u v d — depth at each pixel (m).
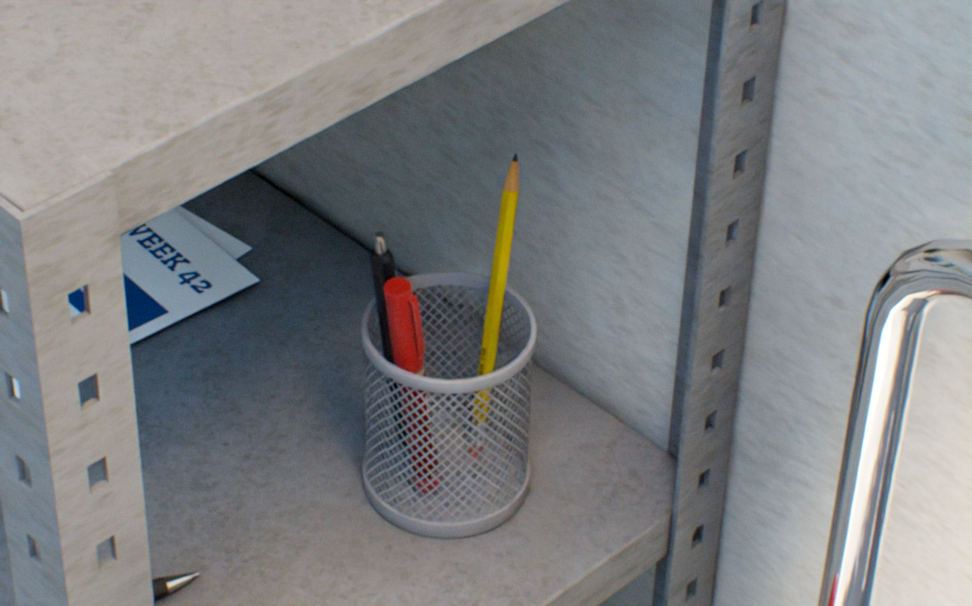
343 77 0.812
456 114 1.203
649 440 1.188
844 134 1.005
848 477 0.679
